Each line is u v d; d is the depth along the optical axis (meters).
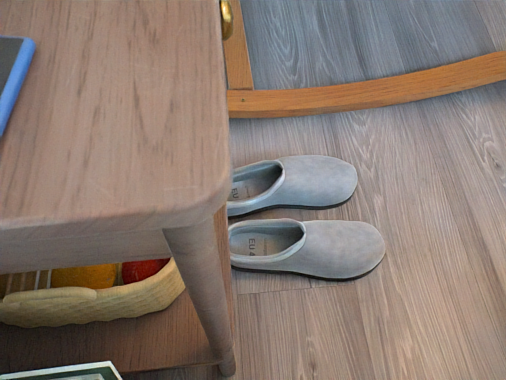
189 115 0.286
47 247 0.333
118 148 0.275
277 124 0.980
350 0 1.158
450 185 0.902
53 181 0.265
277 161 0.840
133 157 0.272
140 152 0.273
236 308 0.792
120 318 0.660
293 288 0.808
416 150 0.943
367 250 0.786
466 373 0.741
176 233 0.314
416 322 0.778
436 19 1.119
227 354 0.622
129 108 0.289
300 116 0.990
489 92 1.010
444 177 0.911
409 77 0.995
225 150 0.274
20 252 0.336
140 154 0.273
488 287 0.806
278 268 0.798
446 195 0.892
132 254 0.355
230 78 0.985
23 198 0.260
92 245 0.337
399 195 0.893
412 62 1.057
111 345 0.643
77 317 0.626
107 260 0.360
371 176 0.915
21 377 0.453
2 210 0.256
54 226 0.257
